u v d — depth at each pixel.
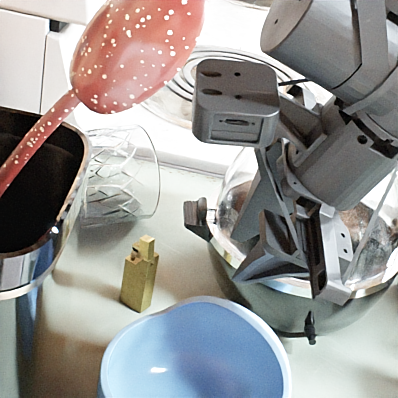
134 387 0.567
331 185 0.500
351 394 0.625
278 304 0.632
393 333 0.695
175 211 0.786
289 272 0.546
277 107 0.472
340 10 0.433
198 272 0.714
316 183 0.502
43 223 0.545
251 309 0.653
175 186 0.823
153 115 0.924
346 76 0.448
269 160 0.558
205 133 0.472
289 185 0.499
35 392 0.465
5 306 0.411
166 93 1.029
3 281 0.401
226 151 0.887
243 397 0.578
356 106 0.463
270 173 0.510
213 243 0.653
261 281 0.563
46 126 0.438
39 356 0.454
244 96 0.474
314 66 0.446
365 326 0.696
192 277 0.707
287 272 0.547
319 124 0.497
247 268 0.548
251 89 0.479
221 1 1.280
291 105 0.489
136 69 0.396
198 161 0.853
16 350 0.429
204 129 0.470
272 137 0.482
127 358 0.567
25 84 0.830
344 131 0.484
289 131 0.488
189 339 0.592
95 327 0.633
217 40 1.144
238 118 0.468
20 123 0.516
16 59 0.819
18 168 0.456
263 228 0.502
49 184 0.531
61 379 0.551
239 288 0.644
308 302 0.626
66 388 0.577
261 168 0.560
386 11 0.443
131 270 0.645
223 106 0.465
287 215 0.502
